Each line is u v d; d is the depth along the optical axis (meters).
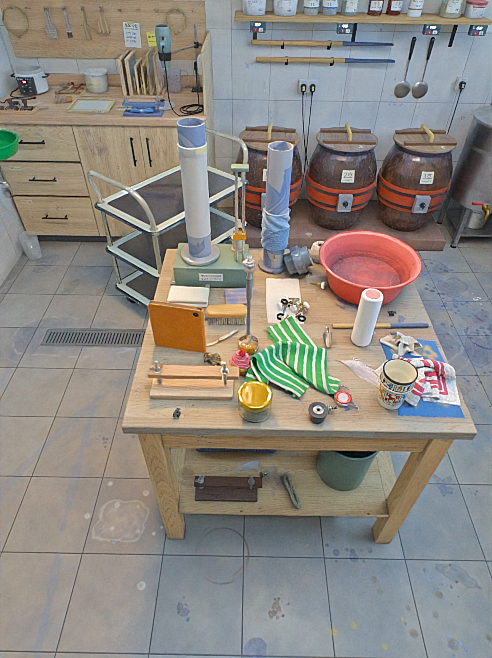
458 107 2.985
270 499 1.543
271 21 2.489
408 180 2.803
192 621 1.481
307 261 1.499
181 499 1.540
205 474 1.609
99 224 2.967
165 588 1.552
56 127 2.530
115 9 2.618
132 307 2.638
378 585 1.566
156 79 2.662
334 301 1.460
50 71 2.868
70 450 1.941
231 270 1.449
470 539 1.684
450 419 1.126
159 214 2.148
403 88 2.889
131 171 2.706
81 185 2.775
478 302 2.706
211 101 2.787
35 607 1.506
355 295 1.403
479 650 1.432
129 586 1.556
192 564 1.610
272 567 1.605
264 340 1.324
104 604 1.515
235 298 1.437
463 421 1.122
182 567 1.602
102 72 2.752
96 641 1.438
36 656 1.408
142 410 1.136
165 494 1.410
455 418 1.128
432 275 2.901
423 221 3.043
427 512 1.758
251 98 2.964
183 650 1.423
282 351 1.255
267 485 1.581
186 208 1.349
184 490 1.564
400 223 3.052
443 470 1.891
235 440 1.201
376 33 2.698
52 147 2.611
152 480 1.346
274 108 3.006
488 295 2.756
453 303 2.697
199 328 1.216
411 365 1.102
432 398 1.163
